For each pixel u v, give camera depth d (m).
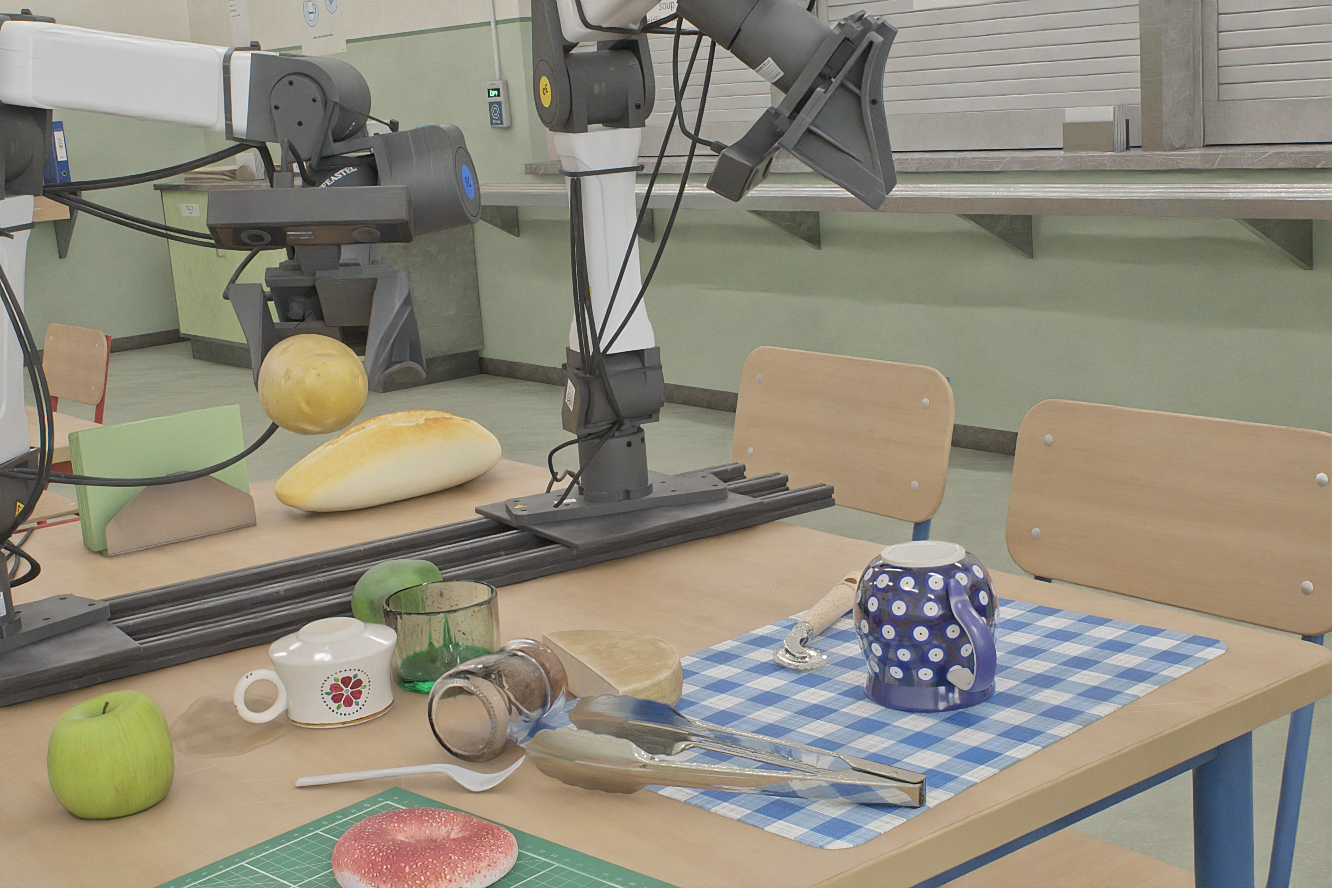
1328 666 1.188
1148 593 1.609
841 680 1.215
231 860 1.000
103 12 8.842
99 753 1.064
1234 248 4.535
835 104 1.266
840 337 5.740
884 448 1.981
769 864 0.948
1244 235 4.505
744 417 2.187
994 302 5.199
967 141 5.383
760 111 6.094
